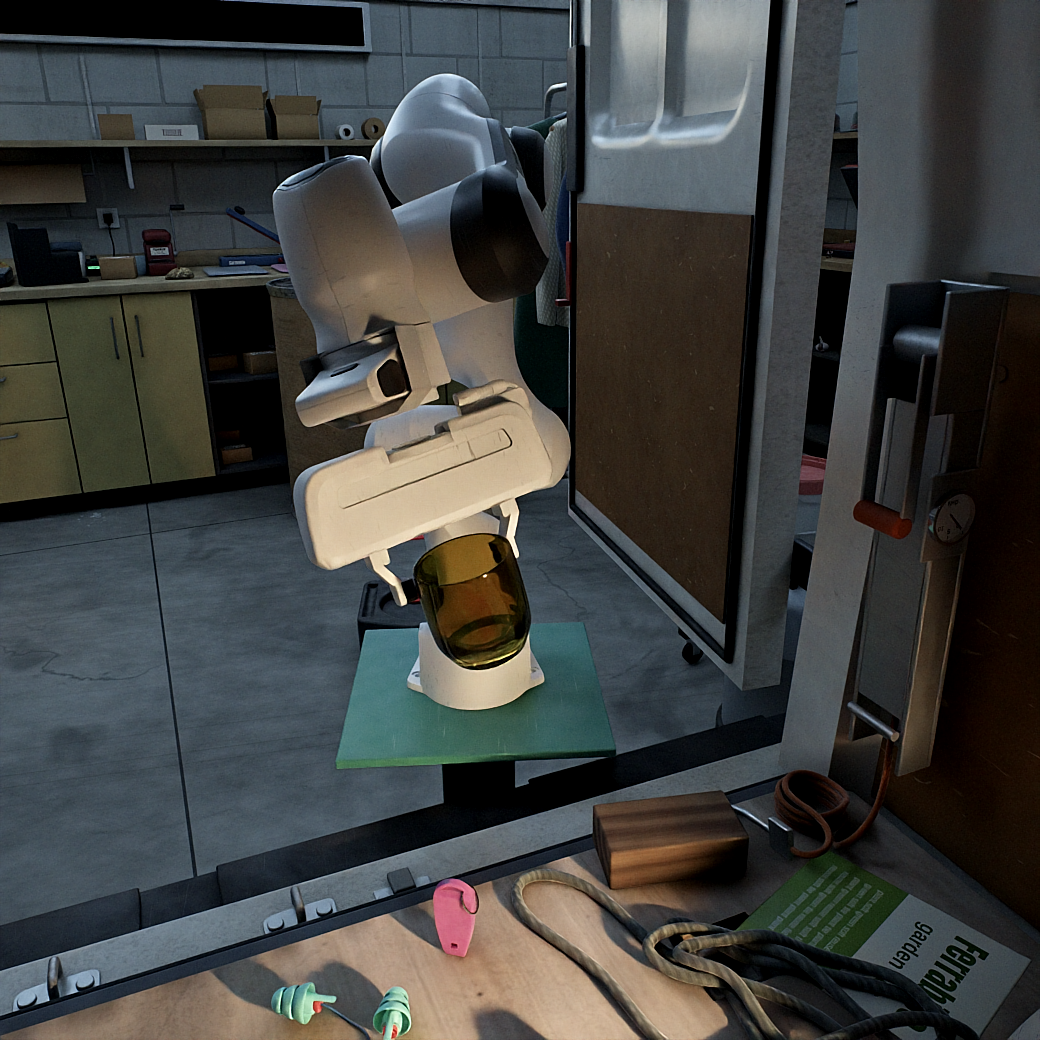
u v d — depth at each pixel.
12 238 3.435
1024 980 0.782
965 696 0.887
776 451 1.175
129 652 2.637
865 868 0.911
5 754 2.177
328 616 2.833
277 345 3.439
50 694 2.428
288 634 2.726
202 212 4.147
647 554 1.560
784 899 0.873
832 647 0.998
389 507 0.674
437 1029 0.747
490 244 0.682
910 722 0.865
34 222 3.905
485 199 0.680
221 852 1.848
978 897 0.872
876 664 0.888
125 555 3.320
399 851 1.037
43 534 3.531
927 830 0.945
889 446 0.830
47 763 2.140
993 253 0.797
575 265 1.750
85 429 3.628
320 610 2.873
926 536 0.785
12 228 3.391
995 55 0.746
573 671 1.285
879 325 0.888
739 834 0.894
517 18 4.413
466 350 1.101
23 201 3.755
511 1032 0.743
